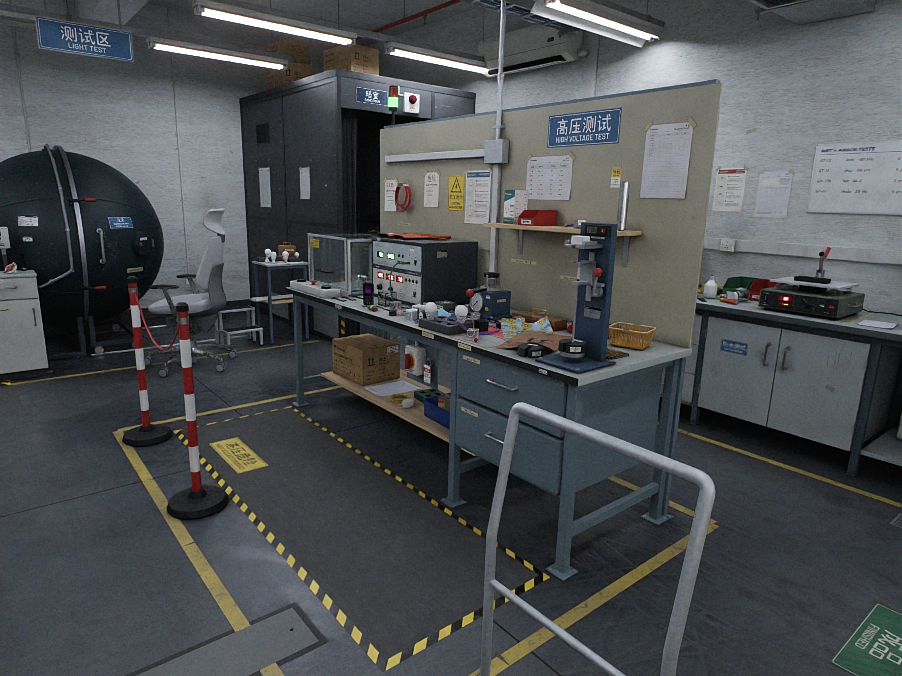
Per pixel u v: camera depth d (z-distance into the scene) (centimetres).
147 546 234.4
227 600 204.3
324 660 179.1
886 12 332.5
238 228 699.0
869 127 345.4
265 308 691.2
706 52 413.3
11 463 302.0
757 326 340.3
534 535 249.1
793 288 346.2
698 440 354.4
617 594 212.9
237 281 710.4
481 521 258.9
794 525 262.2
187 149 647.4
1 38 532.3
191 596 206.0
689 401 380.2
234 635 188.1
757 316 335.7
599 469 232.3
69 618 193.9
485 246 334.2
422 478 297.2
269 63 553.5
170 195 645.5
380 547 236.9
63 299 470.1
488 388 240.6
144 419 333.2
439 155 351.9
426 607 202.8
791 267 387.8
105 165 501.7
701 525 98.9
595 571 225.8
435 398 330.5
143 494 274.5
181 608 199.9
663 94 240.0
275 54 556.5
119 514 257.0
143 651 180.8
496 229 322.9
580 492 287.1
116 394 408.2
